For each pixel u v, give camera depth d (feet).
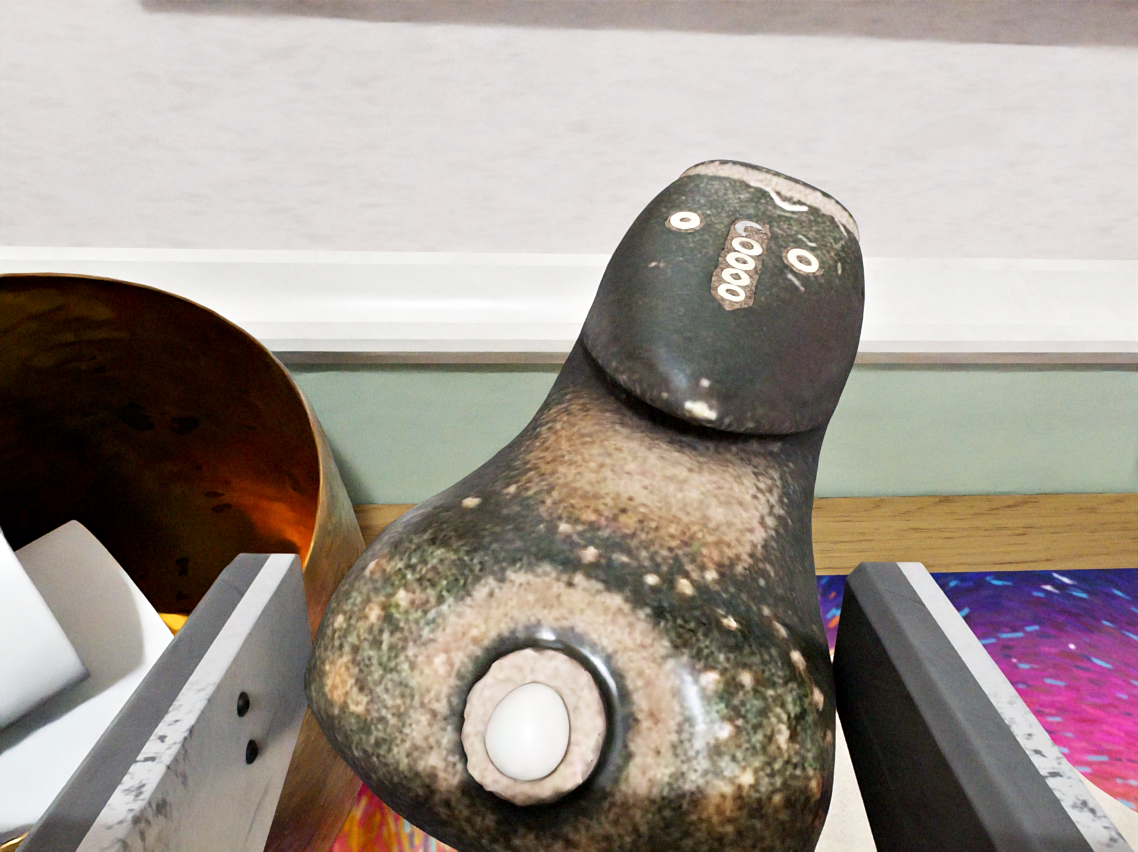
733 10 1.186
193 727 0.288
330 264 1.406
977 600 1.799
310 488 1.437
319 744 1.045
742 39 1.216
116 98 1.212
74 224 1.346
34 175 1.285
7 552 0.817
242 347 1.229
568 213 1.395
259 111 1.239
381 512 1.838
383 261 1.415
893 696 0.332
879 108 1.305
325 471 1.047
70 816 0.251
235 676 0.323
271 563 0.385
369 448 1.751
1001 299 1.539
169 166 1.289
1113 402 1.813
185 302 1.203
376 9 1.152
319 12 1.150
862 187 1.400
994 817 0.259
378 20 1.162
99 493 1.568
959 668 0.318
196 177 1.305
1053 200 1.445
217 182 1.313
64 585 1.173
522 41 1.196
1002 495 1.985
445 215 1.381
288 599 0.383
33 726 1.089
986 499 1.973
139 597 1.176
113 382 1.402
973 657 0.324
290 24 1.158
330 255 1.410
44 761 1.088
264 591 0.364
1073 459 1.939
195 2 1.130
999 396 1.775
